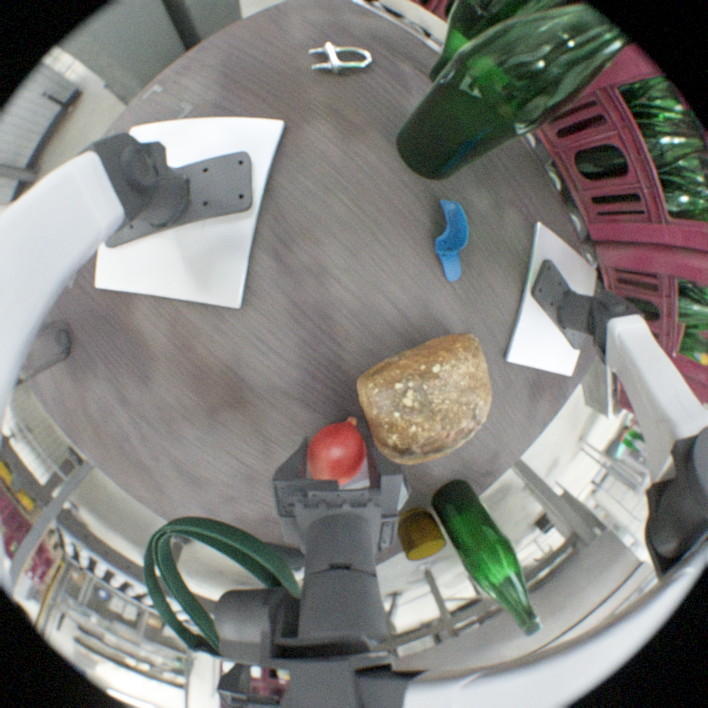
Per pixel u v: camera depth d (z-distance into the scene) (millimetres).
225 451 301
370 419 262
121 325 231
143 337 241
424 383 235
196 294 232
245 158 191
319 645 74
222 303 240
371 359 293
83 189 58
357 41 161
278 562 164
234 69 157
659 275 171
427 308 285
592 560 304
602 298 210
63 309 202
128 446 277
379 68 183
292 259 248
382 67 183
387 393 245
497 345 317
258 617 90
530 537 2135
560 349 334
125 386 252
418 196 245
